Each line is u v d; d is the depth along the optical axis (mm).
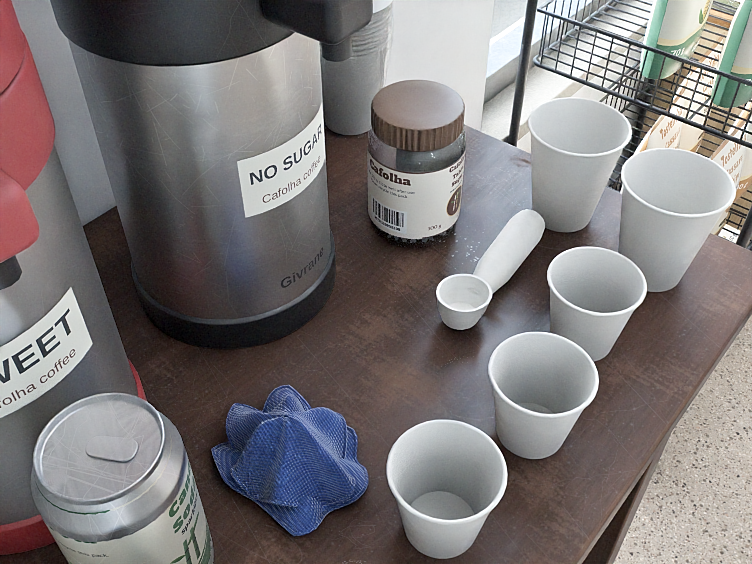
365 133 719
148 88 406
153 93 408
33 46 538
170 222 470
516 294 579
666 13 965
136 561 358
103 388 423
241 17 386
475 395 516
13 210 267
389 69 875
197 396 516
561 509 460
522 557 440
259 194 463
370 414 506
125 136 436
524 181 670
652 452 489
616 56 1332
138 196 467
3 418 374
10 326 348
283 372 530
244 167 446
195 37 384
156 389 520
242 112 423
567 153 559
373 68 664
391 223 599
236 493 468
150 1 370
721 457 1355
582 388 472
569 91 1243
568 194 592
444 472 457
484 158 692
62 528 337
